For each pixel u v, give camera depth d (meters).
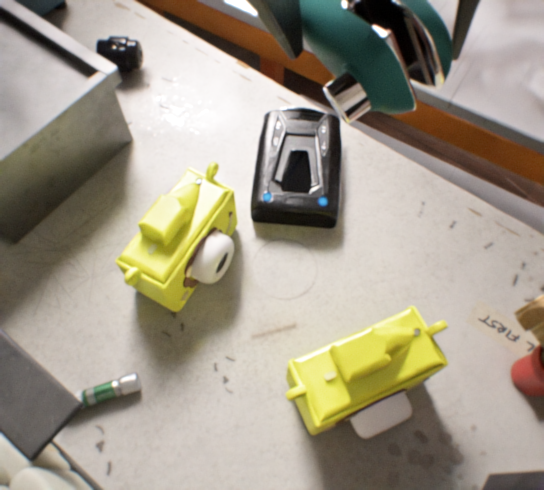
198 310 0.382
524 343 0.368
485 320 0.376
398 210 0.422
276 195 0.397
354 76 0.181
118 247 0.407
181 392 0.354
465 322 0.377
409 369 0.303
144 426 0.344
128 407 0.350
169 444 0.338
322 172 0.406
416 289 0.389
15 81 0.395
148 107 0.476
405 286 0.390
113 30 0.524
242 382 0.357
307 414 0.305
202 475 0.330
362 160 0.446
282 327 0.375
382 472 0.330
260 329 0.375
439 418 0.345
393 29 0.189
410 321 0.317
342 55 0.186
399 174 0.439
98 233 0.413
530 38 0.491
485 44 0.488
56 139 0.380
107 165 0.445
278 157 0.413
